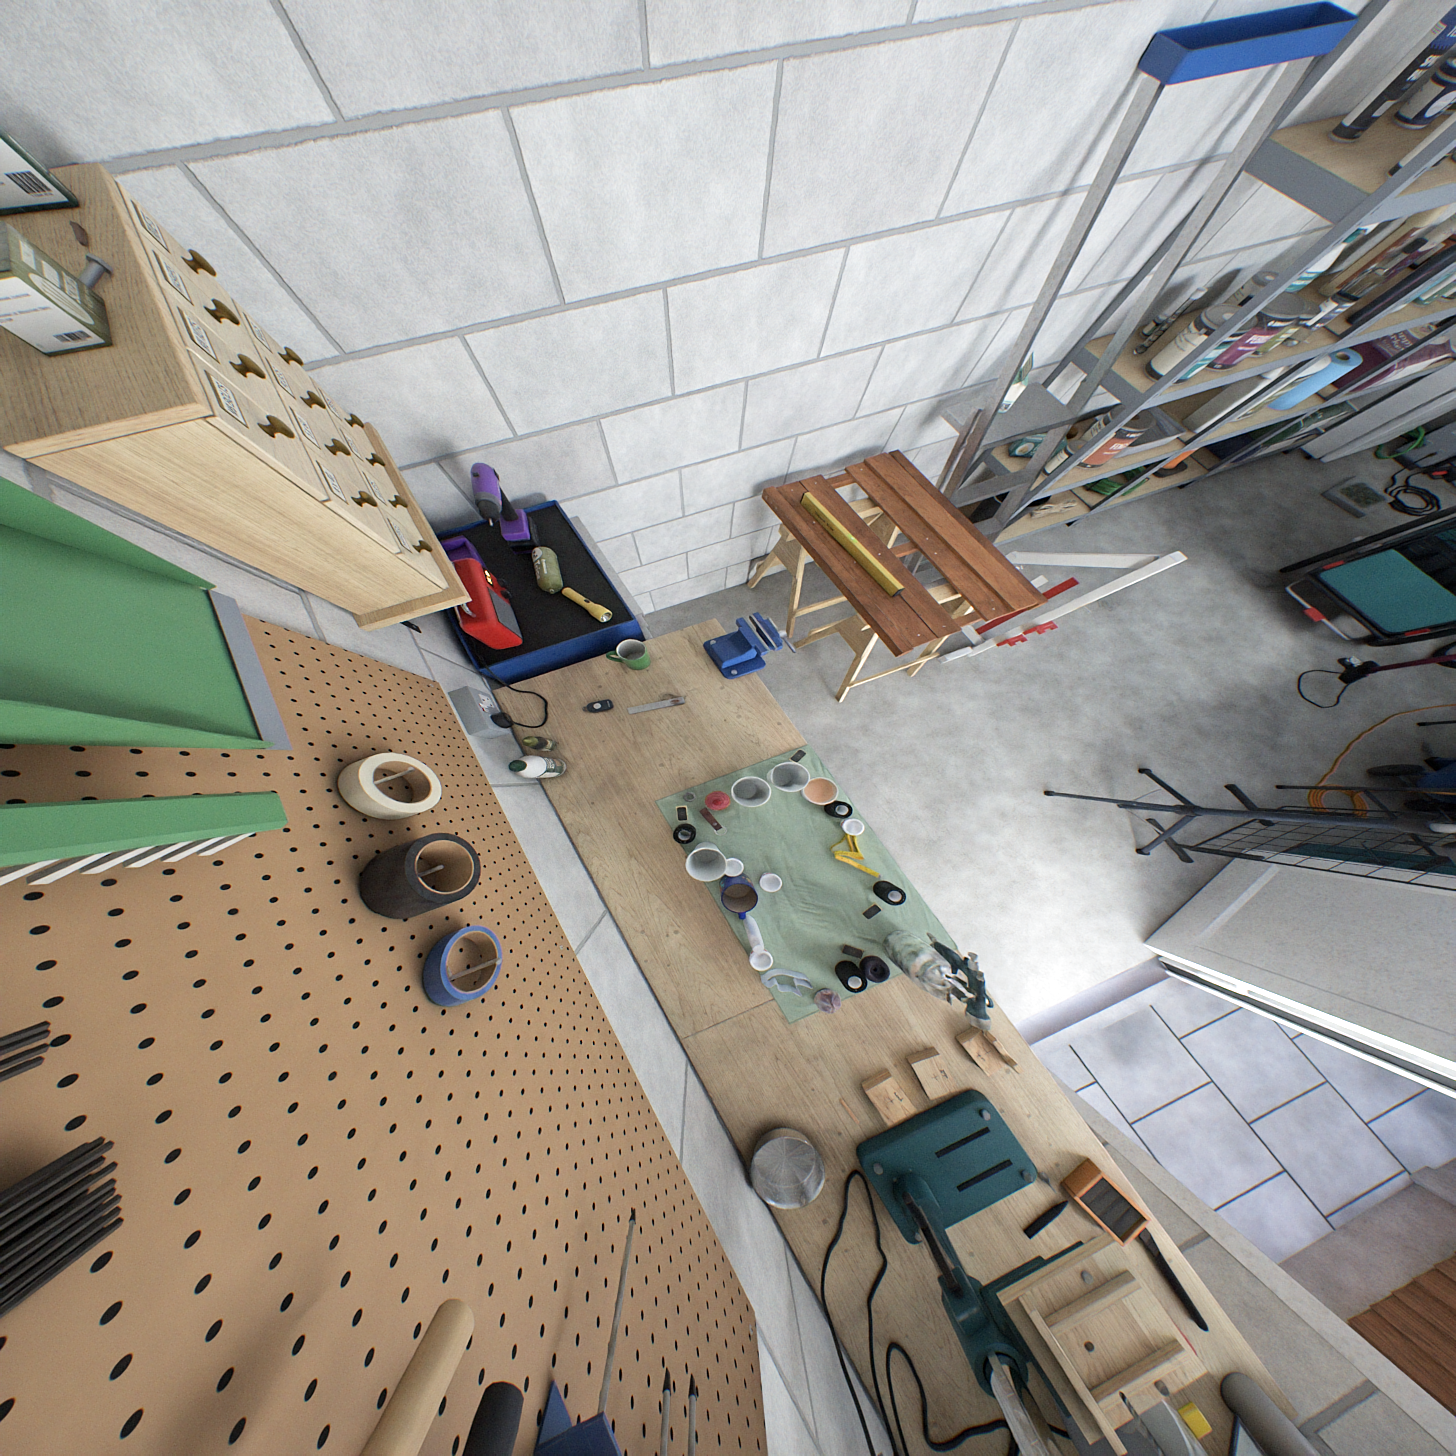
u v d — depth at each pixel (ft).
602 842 2.927
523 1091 1.258
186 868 0.839
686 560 5.533
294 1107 0.776
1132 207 2.994
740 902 2.697
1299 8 2.236
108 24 1.266
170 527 1.387
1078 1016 5.157
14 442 1.025
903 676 6.444
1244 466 7.716
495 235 1.991
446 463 3.016
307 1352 0.629
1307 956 4.284
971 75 2.043
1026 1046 2.607
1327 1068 5.044
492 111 1.656
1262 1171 4.754
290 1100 0.777
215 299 1.431
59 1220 0.489
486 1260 0.911
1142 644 6.646
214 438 1.156
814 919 2.797
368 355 2.259
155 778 0.881
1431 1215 4.476
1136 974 5.295
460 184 1.805
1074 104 2.298
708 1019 2.630
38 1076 0.564
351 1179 0.789
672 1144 1.907
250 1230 0.648
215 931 0.823
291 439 1.450
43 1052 0.548
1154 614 6.804
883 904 2.828
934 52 1.925
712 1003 2.655
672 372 2.961
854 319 3.065
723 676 3.294
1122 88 2.305
